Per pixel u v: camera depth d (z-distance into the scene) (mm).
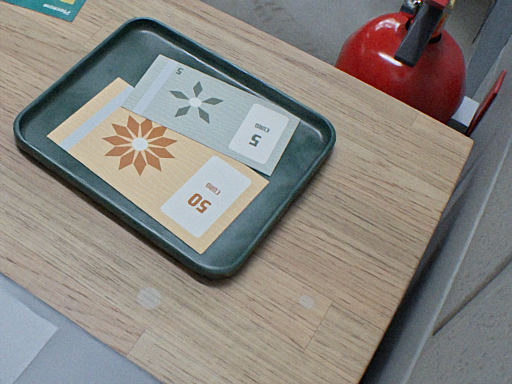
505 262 301
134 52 554
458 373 275
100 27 576
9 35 572
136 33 566
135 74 541
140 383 394
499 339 246
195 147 502
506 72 686
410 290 539
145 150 501
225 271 438
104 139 506
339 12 1945
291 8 1952
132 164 494
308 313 435
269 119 516
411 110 526
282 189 482
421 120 521
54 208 480
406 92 695
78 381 395
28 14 585
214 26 576
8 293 426
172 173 490
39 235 468
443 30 725
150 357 421
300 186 472
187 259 443
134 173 490
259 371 415
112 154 499
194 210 473
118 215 467
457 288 369
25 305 421
